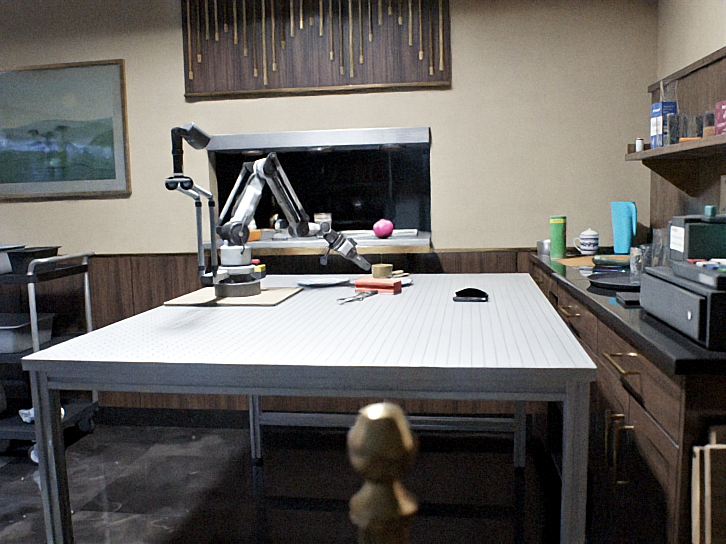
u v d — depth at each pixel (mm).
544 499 2625
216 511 2595
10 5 3431
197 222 2142
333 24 3227
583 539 1363
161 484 2853
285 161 6882
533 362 1363
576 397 1341
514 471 2902
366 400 3436
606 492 1737
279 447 3259
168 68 3369
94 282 3541
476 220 3274
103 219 3507
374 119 3275
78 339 1700
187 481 2880
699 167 2486
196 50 3323
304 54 3261
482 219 3270
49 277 3065
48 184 3510
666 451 1252
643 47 3083
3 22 3447
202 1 3290
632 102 3119
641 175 3154
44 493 1547
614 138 3149
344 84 3255
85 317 3572
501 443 3235
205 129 3383
